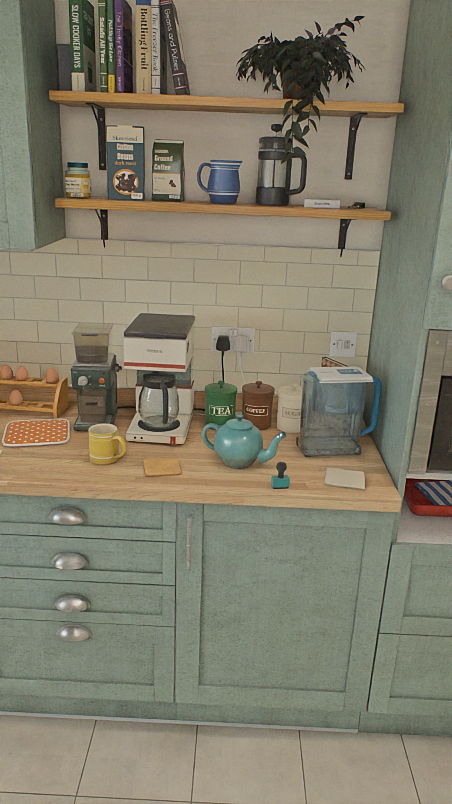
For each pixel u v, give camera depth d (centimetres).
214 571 180.9
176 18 175.9
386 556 176.7
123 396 222.5
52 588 183.6
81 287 210.8
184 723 208.1
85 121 194.1
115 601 185.5
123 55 172.1
